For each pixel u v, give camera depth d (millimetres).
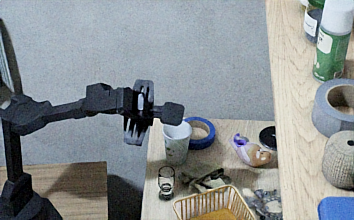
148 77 2209
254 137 2204
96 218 2168
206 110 2281
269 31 1540
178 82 2217
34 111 1838
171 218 1966
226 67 2174
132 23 2090
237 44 2121
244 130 2225
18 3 2063
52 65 2195
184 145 2058
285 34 1532
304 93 1394
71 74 2214
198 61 2165
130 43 2134
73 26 2105
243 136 2122
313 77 1428
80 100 1743
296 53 1485
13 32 2126
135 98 1688
